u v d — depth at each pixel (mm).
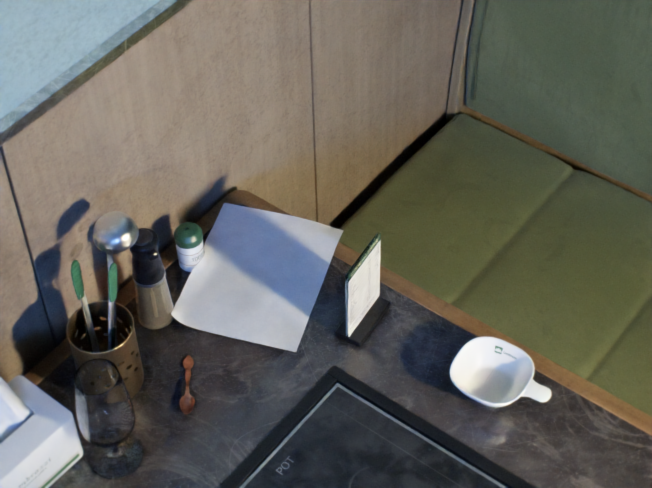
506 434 1977
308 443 1976
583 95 2679
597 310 2532
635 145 2668
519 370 2022
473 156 2826
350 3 2390
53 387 2052
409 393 2030
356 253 2223
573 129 2753
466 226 2687
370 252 2025
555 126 2784
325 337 2106
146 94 2012
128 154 2046
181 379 2057
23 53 1778
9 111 1808
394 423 1996
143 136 2056
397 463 1949
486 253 2647
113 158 2019
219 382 2052
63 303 2088
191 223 2164
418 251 2649
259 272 2199
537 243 2651
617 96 2627
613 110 2651
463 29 2789
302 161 2517
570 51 2647
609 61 2600
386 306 2130
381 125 2725
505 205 2725
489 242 2664
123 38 1908
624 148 2692
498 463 1944
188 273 2201
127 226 1937
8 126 1789
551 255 2624
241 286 2179
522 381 2006
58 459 1914
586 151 2768
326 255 2221
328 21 2355
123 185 2073
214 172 2276
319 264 2208
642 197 2886
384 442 1974
